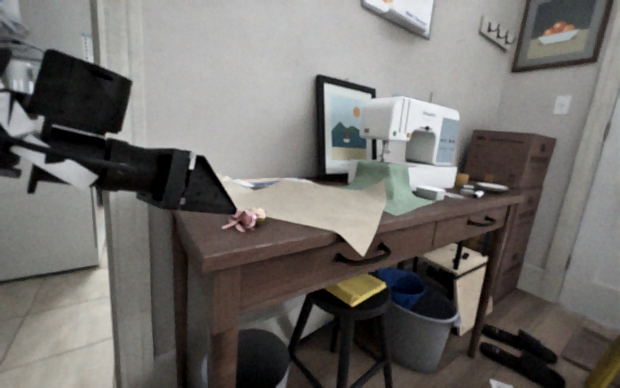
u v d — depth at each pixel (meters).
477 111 1.670
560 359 1.173
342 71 0.993
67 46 2.424
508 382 1.033
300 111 0.924
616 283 1.415
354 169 0.877
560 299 1.598
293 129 0.922
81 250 1.512
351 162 0.887
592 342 1.291
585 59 1.456
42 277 1.436
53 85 0.231
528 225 1.607
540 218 1.661
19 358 0.957
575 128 1.515
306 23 0.868
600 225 1.449
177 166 0.300
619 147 1.382
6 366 0.923
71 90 0.237
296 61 0.876
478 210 0.770
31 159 0.229
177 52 0.677
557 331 1.360
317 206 0.583
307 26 0.873
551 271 1.616
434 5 1.202
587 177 1.476
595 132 1.442
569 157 1.540
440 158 0.948
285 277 0.436
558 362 1.155
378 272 1.238
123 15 0.591
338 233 0.440
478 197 0.874
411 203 0.697
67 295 1.311
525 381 1.044
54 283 1.395
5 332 1.063
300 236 0.408
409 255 0.654
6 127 0.214
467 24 1.407
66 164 0.245
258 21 0.778
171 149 0.302
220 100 0.762
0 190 1.280
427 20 1.201
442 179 0.945
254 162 0.863
